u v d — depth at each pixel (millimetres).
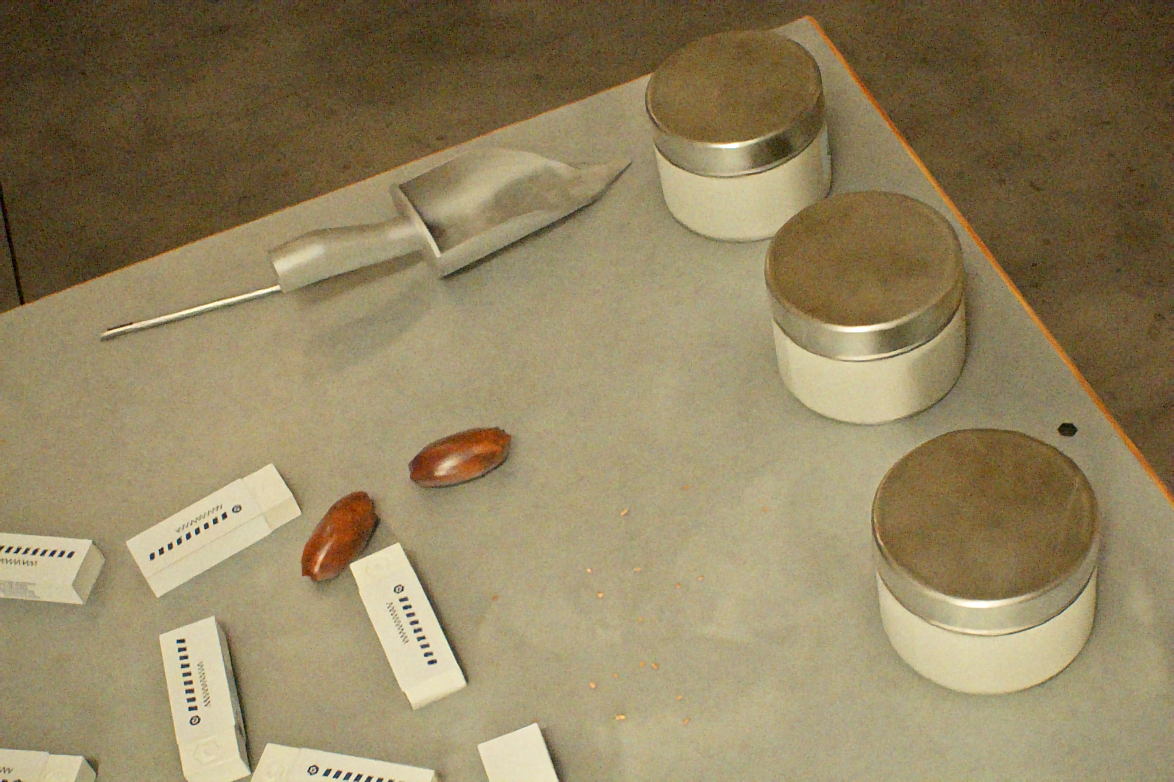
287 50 2374
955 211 810
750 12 2265
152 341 841
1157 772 623
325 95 2301
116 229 2203
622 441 756
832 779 642
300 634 721
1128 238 1921
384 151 2212
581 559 721
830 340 704
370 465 771
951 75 2129
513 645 700
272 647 719
